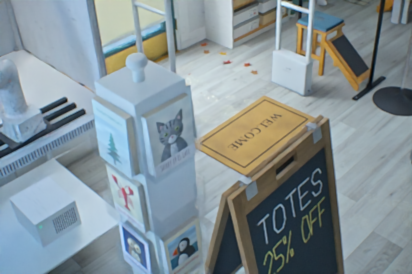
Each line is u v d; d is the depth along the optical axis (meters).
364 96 3.626
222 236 1.802
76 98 2.071
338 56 3.682
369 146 3.174
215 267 1.995
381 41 4.292
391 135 3.254
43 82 2.186
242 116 3.467
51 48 2.214
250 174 1.665
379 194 2.832
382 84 3.745
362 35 4.391
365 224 2.660
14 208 2.378
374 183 2.905
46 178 2.469
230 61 4.097
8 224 2.444
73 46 2.058
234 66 4.031
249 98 3.658
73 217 2.379
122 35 3.776
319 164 1.924
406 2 4.446
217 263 1.983
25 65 2.317
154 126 0.959
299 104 3.574
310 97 3.639
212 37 4.370
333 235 2.123
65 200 2.342
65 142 1.909
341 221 2.685
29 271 2.211
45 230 2.283
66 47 2.099
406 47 4.196
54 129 1.896
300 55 3.601
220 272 2.101
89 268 2.501
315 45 4.028
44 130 1.857
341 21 3.731
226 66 4.035
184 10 4.118
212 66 4.044
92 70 2.018
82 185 2.652
